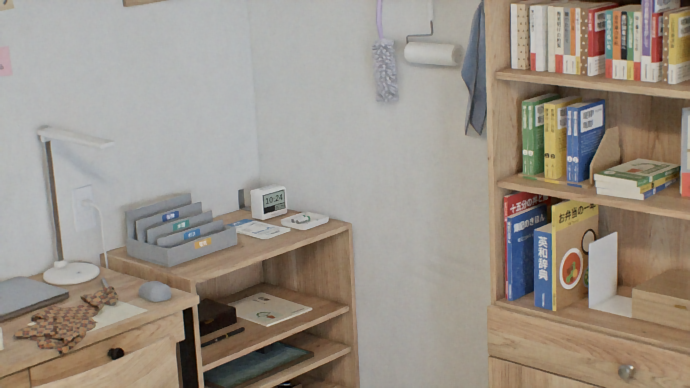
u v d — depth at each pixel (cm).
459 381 371.5
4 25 335.6
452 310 367.0
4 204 343.6
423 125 358.6
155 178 379.4
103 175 365.6
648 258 317.6
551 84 294.0
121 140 368.4
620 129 314.7
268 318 382.3
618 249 323.0
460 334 367.1
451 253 362.4
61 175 355.4
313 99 385.7
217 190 397.8
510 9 304.9
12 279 343.8
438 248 365.3
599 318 303.7
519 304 315.3
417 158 362.9
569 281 311.9
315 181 393.1
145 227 361.5
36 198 350.6
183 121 383.9
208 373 378.2
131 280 343.6
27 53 341.8
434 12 346.9
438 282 368.2
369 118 371.9
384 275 382.3
